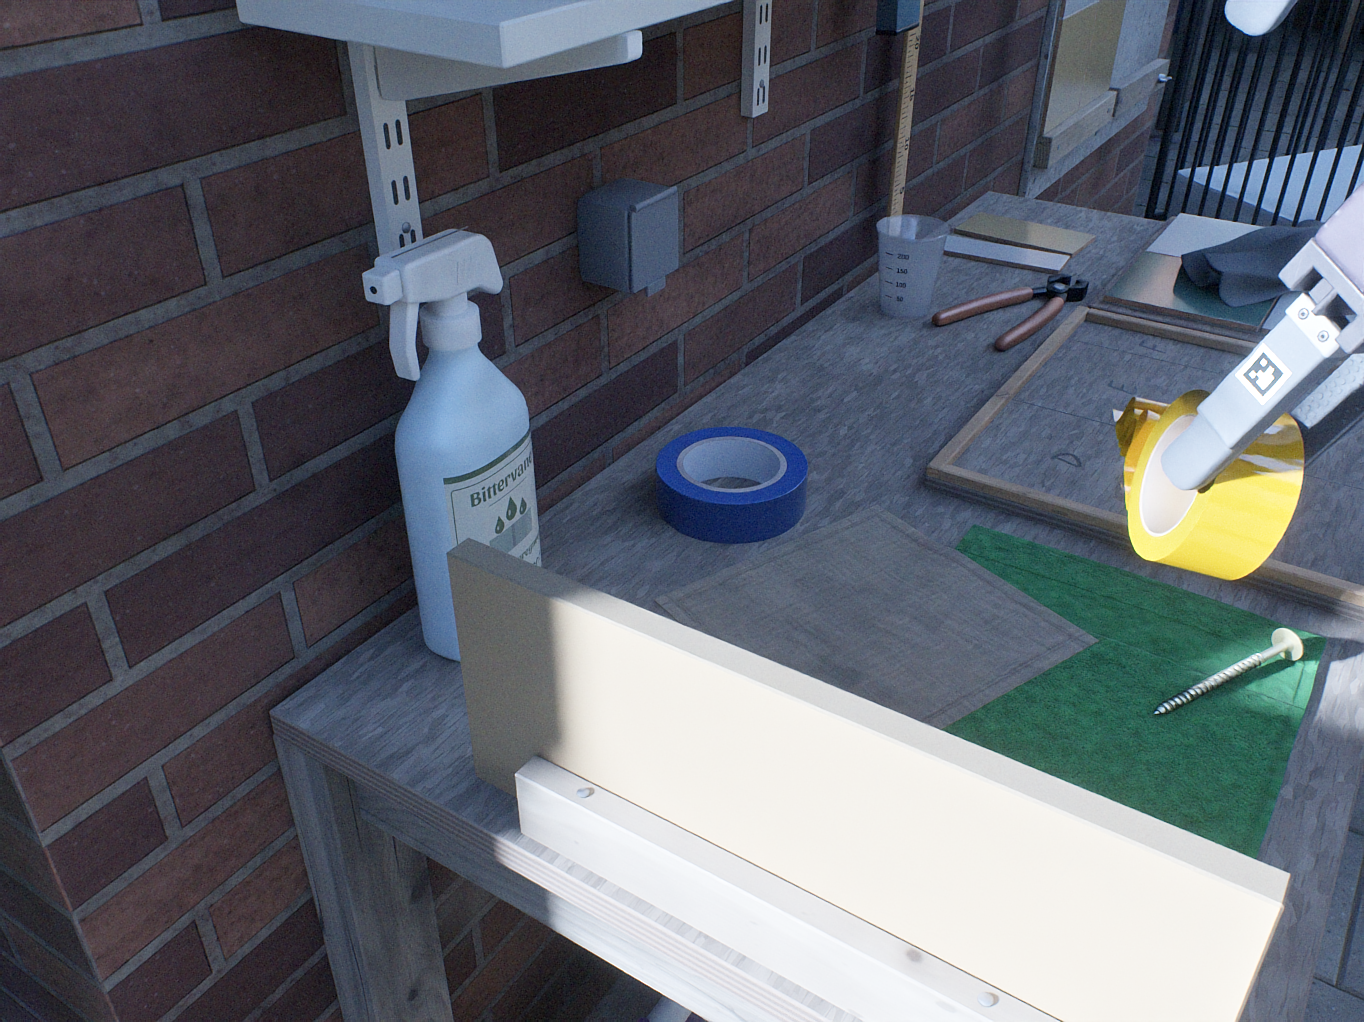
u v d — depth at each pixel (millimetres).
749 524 886
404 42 520
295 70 624
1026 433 1014
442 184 738
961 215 1515
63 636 609
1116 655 780
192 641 680
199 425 639
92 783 652
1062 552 879
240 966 800
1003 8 1452
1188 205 3496
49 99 523
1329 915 1659
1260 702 743
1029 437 1008
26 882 689
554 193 832
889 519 921
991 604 824
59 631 606
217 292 624
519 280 828
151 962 731
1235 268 1237
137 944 716
